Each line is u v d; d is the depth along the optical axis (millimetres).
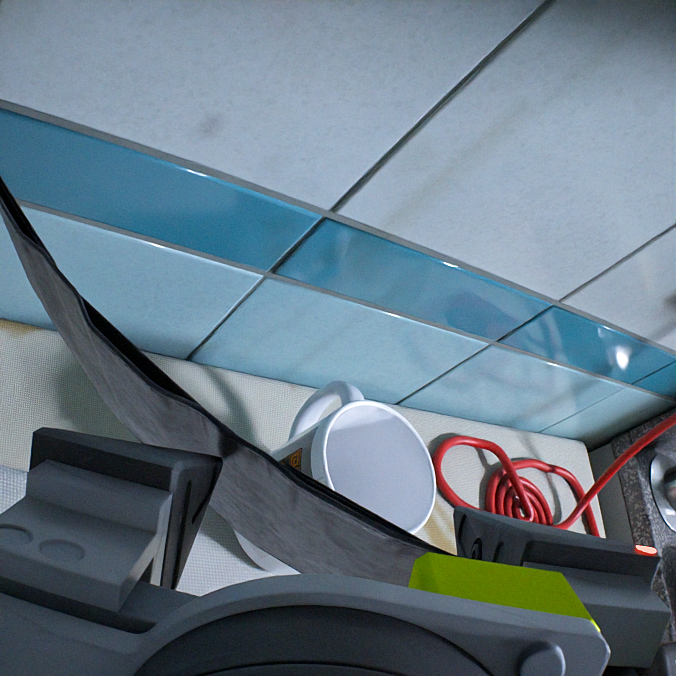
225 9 260
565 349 562
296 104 311
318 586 74
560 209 397
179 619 74
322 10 266
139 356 166
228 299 449
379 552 152
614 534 747
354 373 561
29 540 88
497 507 615
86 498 101
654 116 332
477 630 73
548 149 351
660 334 558
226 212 373
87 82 282
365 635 67
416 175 362
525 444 692
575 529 681
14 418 400
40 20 249
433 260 433
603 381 632
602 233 422
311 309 470
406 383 588
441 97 315
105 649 74
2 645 74
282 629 67
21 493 381
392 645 66
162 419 169
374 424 441
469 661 71
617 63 300
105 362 174
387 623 71
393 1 265
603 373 615
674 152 358
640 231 423
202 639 69
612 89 315
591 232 420
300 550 185
